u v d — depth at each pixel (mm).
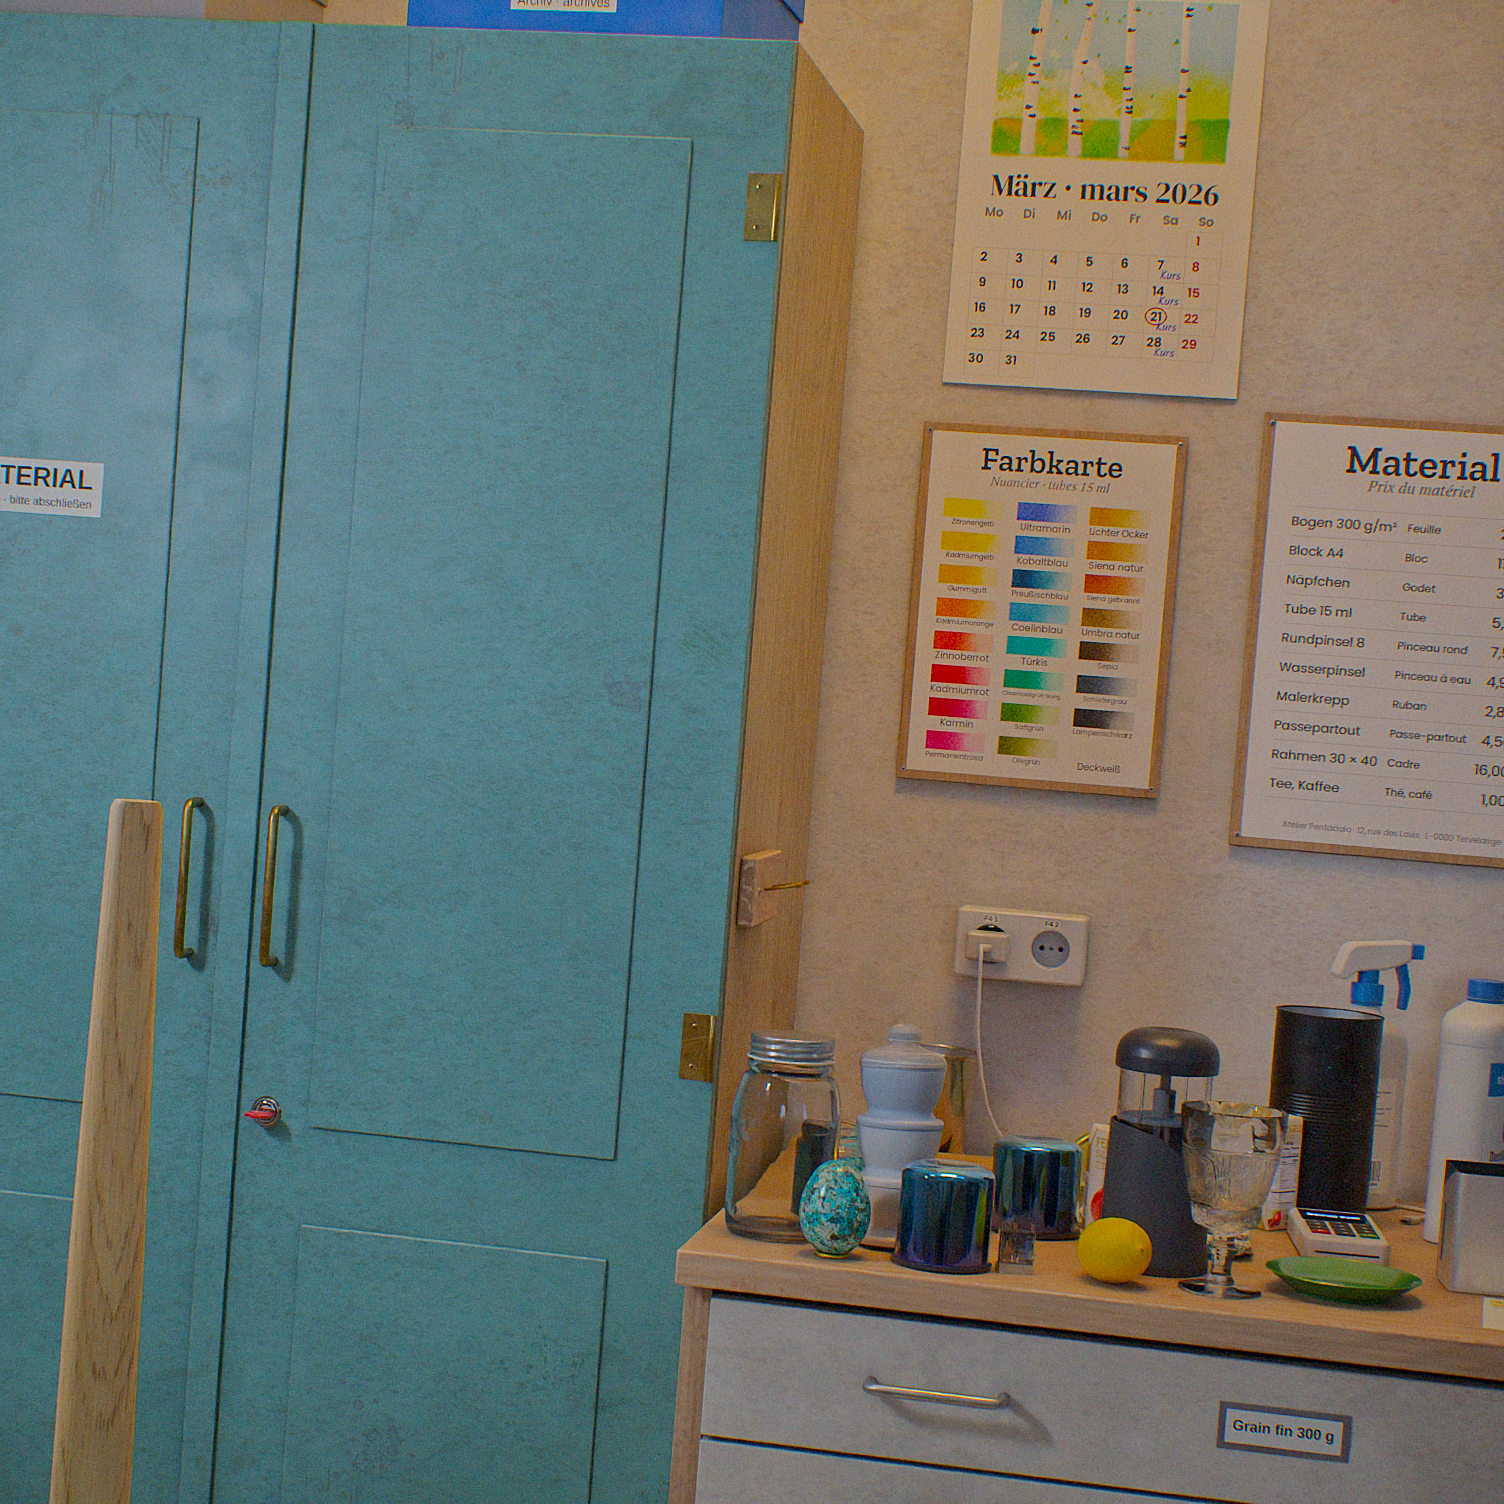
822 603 3283
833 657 3335
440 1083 2922
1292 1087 3001
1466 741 3200
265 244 2933
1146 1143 2690
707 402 2855
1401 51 3198
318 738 2939
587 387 2872
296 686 2941
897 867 3329
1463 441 3191
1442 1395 2538
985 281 3288
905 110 3301
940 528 3300
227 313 2943
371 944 2931
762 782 2993
